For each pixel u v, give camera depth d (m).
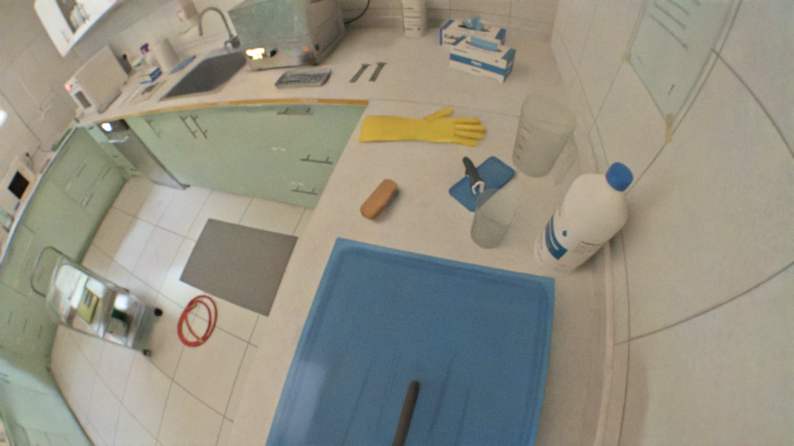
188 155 1.436
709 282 0.179
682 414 0.153
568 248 0.381
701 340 0.169
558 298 0.445
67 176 1.414
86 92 1.162
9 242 0.800
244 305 1.407
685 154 0.242
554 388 0.367
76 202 1.564
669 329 0.229
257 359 0.434
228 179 1.567
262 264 1.533
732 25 0.107
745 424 0.065
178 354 1.263
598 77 0.520
